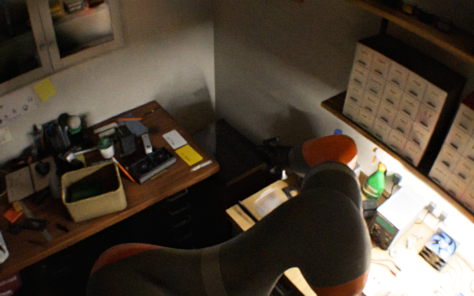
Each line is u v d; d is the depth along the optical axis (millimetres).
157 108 1991
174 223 1791
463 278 1069
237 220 1303
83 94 1746
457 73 923
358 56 1050
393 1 915
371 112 1101
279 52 1634
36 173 1593
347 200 547
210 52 2107
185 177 1608
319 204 531
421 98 914
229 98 2197
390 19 880
